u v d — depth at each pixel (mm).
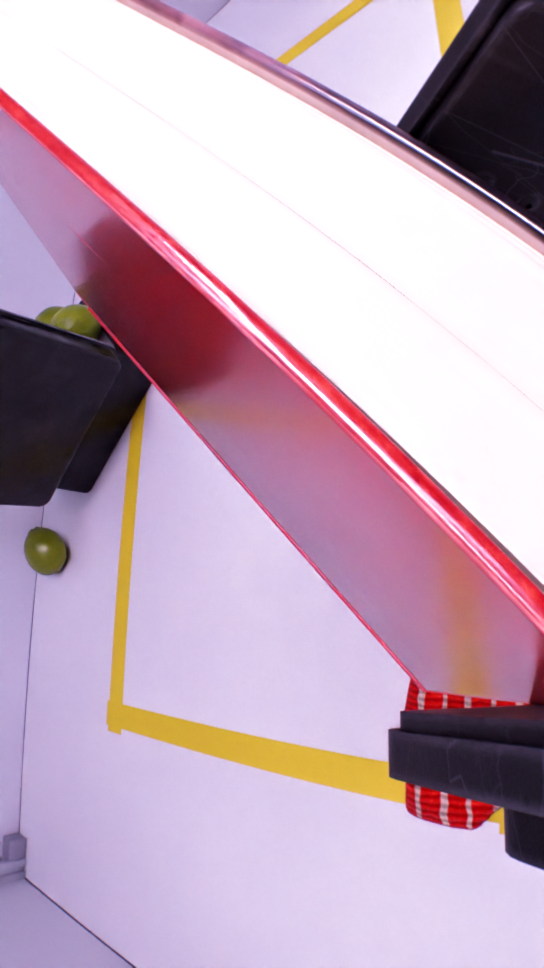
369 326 63
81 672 723
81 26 99
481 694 92
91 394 637
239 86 83
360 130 74
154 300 92
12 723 794
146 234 67
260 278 67
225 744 528
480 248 65
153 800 582
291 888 445
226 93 83
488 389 59
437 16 525
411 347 62
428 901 367
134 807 601
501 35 56
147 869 568
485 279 64
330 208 71
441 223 67
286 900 445
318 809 445
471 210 67
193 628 591
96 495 779
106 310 181
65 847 680
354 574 122
